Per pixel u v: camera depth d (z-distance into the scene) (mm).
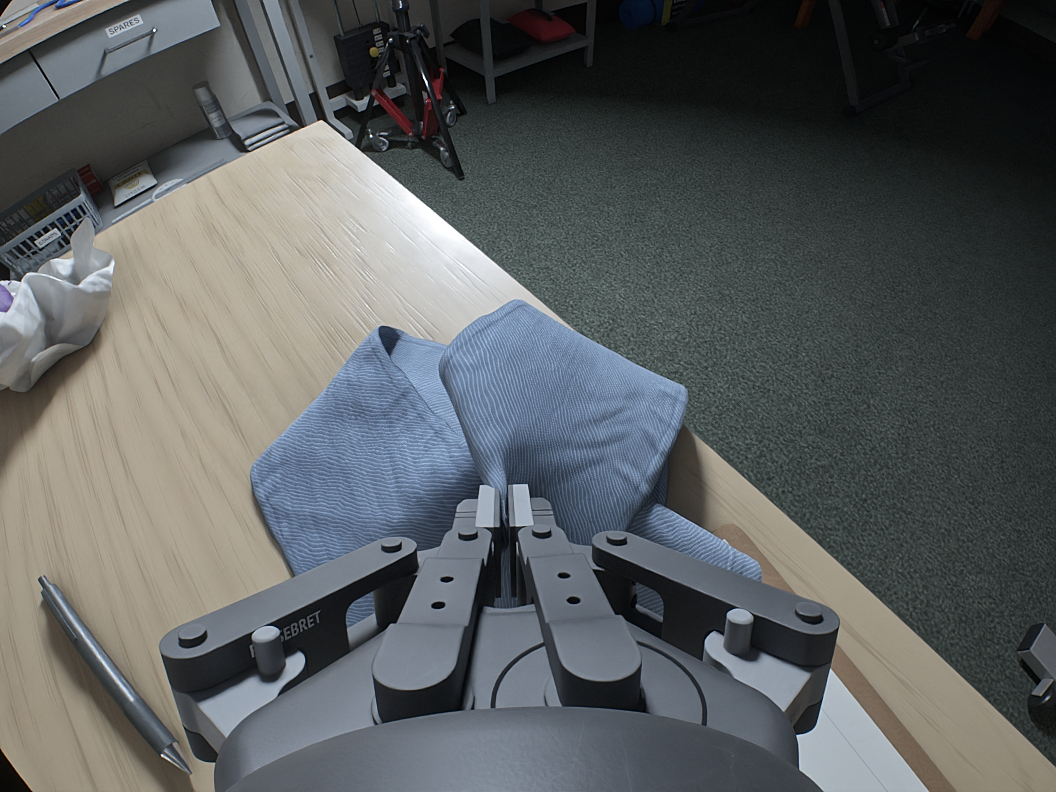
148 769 172
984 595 886
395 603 110
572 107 1908
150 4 916
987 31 3001
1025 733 725
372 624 113
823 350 1241
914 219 1562
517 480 168
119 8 873
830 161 1738
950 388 1175
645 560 109
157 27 962
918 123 1973
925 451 1077
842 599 219
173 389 284
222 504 245
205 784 172
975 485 1025
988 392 1168
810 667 80
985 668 805
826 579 224
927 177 1719
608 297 1334
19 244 1077
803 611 84
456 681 64
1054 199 1714
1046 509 982
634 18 2353
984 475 1038
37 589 212
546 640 78
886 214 1569
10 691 181
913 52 2517
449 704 62
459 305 319
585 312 1305
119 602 213
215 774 53
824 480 1044
